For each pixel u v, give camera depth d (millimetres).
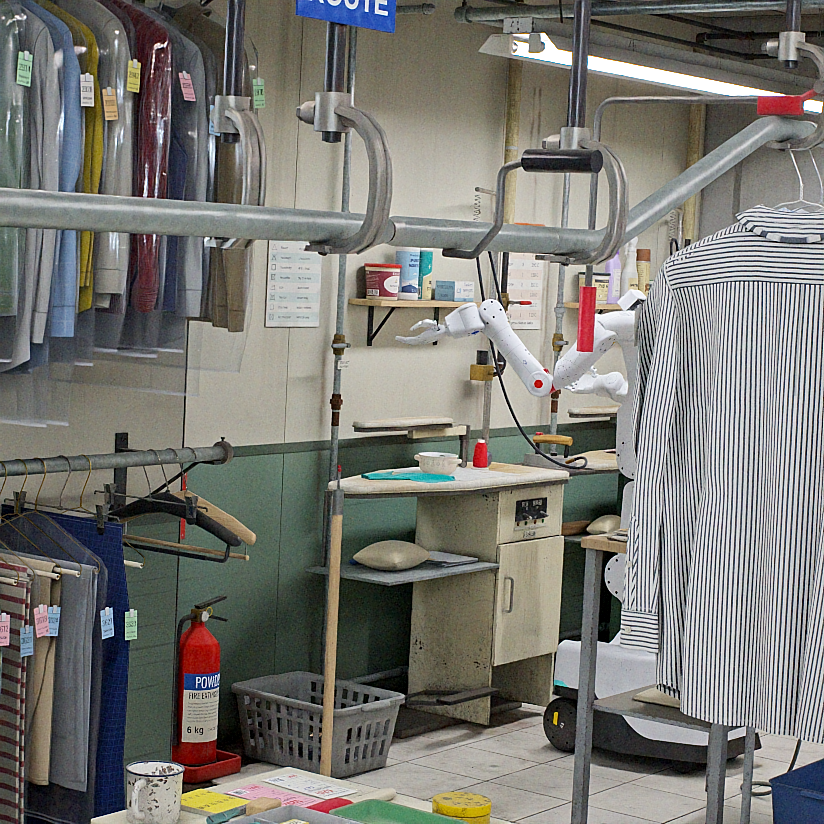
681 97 3003
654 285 3158
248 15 6651
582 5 2477
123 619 4300
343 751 6496
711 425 3081
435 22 7459
